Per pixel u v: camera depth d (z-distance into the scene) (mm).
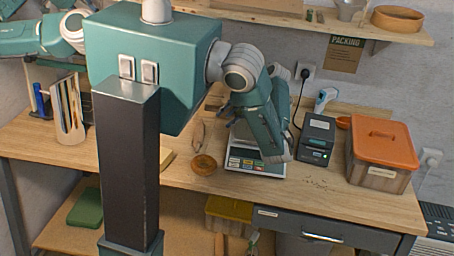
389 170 1423
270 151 1164
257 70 972
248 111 1051
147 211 1070
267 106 1052
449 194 2088
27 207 1946
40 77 1668
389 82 1826
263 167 1474
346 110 1925
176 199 2291
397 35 1461
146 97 893
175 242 2040
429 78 1786
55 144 1547
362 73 1824
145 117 902
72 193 2265
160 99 962
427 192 2105
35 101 1659
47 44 1061
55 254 2184
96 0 1820
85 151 1526
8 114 1678
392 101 1872
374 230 1409
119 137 947
